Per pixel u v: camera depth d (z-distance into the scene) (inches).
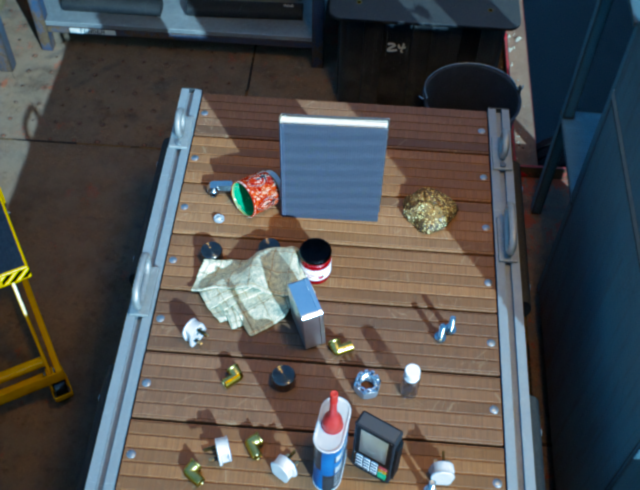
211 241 73.76
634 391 63.91
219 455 61.96
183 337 69.60
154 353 68.71
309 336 67.35
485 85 109.88
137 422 65.17
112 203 108.23
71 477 87.48
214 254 72.95
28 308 99.09
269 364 68.19
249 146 81.68
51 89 119.87
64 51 124.45
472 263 74.14
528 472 63.25
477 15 105.80
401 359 68.61
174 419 65.50
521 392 67.02
